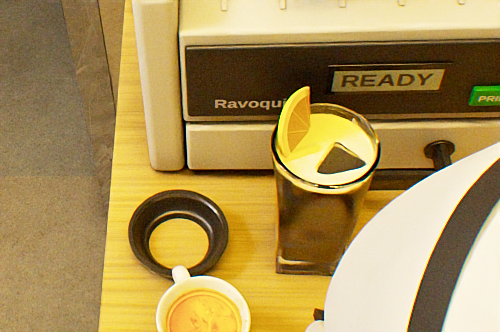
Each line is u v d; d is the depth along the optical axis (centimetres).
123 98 73.0
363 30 50.4
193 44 53.3
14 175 160.3
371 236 21.8
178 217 63.4
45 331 136.5
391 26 49.9
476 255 15.0
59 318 137.7
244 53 52.8
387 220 21.4
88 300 139.1
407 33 50.0
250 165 63.0
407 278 17.0
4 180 159.9
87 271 143.0
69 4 106.3
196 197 62.3
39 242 148.8
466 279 14.9
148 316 58.3
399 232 19.4
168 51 54.1
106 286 60.6
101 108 123.3
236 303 53.3
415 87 53.0
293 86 54.8
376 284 18.8
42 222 151.7
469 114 55.4
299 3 52.6
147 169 67.2
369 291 19.1
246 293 58.2
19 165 161.8
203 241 61.7
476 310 14.3
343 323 20.3
